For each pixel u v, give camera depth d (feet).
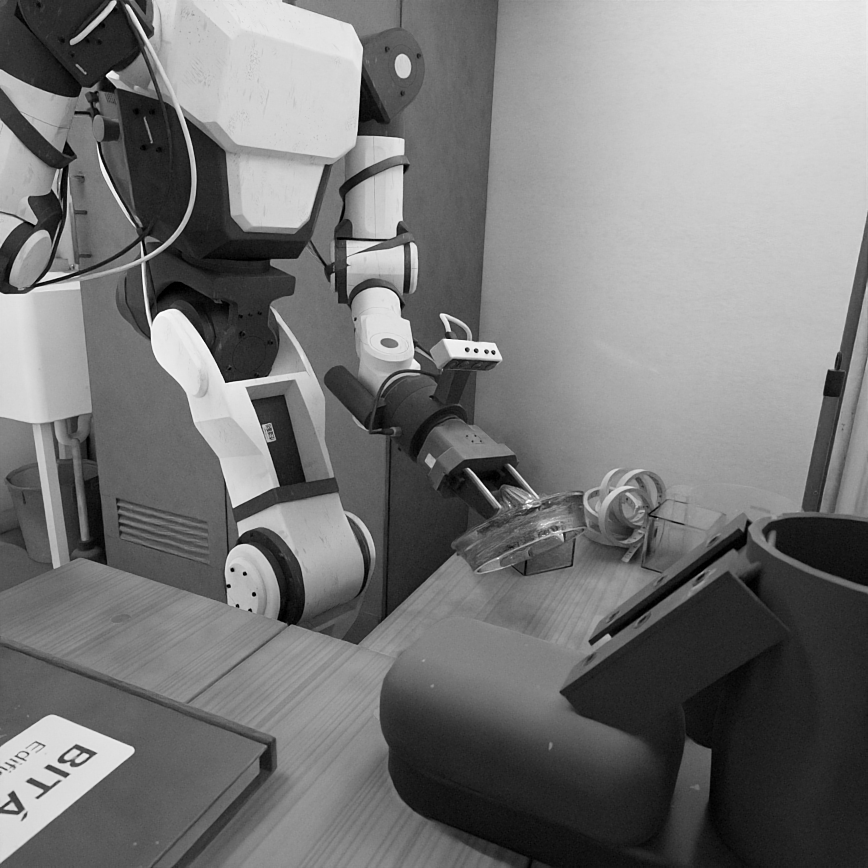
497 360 2.684
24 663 1.426
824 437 3.582
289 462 3.286
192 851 1.089
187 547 5.942
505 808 1.102
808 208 4.862
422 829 1.158
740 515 1.104
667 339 5.465
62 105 2.432
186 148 2.629
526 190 5.667
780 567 0.905
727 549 1.127
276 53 2.572
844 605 0.844
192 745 1.221
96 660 1.566
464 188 5.323
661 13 4.970
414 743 1.142
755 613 0.906
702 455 5.555
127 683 1.381
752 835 0.991
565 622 2.613
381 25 4.153
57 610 1.758
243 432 2.972
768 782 0.953
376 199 3.414
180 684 1.496
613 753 1.011
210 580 5.899
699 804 1.113
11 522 7.921
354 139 2.992
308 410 3.228
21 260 2.543
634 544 3.108
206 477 5.640
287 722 1.395
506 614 2.651
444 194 5.031
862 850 0.892
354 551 3.182
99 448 6.117
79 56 2.305
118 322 5.661
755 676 0.968
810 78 4.686
